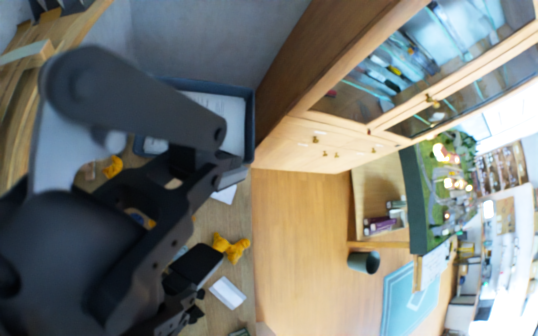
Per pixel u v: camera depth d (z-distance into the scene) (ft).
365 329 4.910
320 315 4.541
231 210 1.781
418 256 3.203
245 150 1.976
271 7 2.050
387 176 6.214
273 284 4.376
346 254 5.403
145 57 2.598
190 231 0.187
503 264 5.240
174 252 0.165
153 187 0.186
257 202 4.827
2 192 0.183
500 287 4.701
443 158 3.948
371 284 5.482
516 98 2.430
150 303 0.167
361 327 4.879
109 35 1.425
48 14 0.253
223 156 0.305
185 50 2.652
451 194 4.091
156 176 0.221
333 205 5.674
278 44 2.719
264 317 4.021
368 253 4.756
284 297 4.366
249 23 2.301
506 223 5.937
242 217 1.802
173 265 0.327
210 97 1.972
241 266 1.665
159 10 1.819
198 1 1.836
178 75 3.208
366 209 5.400
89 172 1.278
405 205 5.870
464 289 7.789
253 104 1.968
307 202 5.361
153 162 0.218
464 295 7.427
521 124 3.650
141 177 0.193
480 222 7.264
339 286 5.021
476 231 8.377
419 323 6.062
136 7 1.644
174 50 2.605
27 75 0.279
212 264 0.375
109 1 0.548
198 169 0.225
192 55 2.786
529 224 3.886
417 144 3.676
